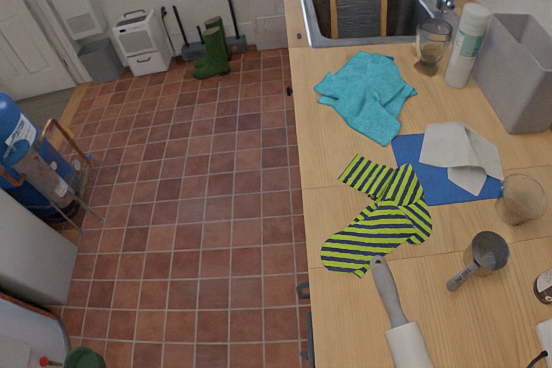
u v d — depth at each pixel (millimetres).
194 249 1601
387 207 569
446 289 500
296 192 1726
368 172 643
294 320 1362
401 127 703
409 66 821
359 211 600
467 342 447
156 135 2081
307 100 778
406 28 1181
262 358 1282
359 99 720
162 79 2430
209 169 1872
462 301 484
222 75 2350
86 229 1728
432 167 633
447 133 651
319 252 564
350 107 721
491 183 597
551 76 519
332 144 694
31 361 1079
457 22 932
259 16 2235
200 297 1458
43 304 1483
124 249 1633
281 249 1556
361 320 491
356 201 612
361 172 644
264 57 2436
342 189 630
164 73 2473
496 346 435
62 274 1489
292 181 1768
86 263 1604
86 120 2276
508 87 630
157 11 2273
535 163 613
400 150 665
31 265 1282
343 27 1164
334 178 646
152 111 2227
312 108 761
